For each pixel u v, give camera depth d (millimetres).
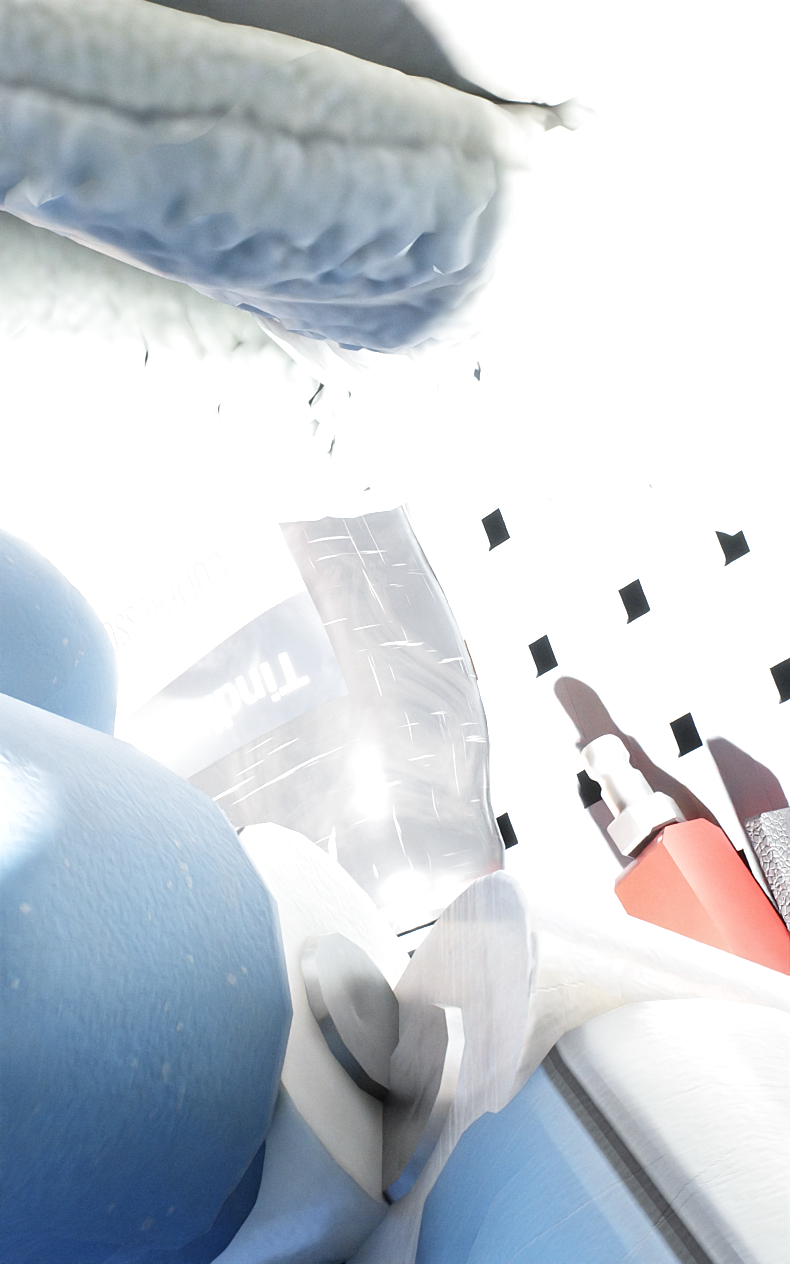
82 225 240
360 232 246
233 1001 91
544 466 301
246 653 684
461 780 687
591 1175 82
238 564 686
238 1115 92
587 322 274
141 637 708
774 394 282
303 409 336
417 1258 91
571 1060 89
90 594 720
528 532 765
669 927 705
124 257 246
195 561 694
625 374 280
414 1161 95
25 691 148
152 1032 87
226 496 352
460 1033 97
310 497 340
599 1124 84
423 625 693
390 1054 102
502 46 261
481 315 263
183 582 697
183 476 352
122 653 713
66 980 83
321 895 105
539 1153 86
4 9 237
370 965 104
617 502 310
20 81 237
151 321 345
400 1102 99
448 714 687
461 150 252
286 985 95
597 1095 86
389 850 671
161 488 358
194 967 89
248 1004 92
